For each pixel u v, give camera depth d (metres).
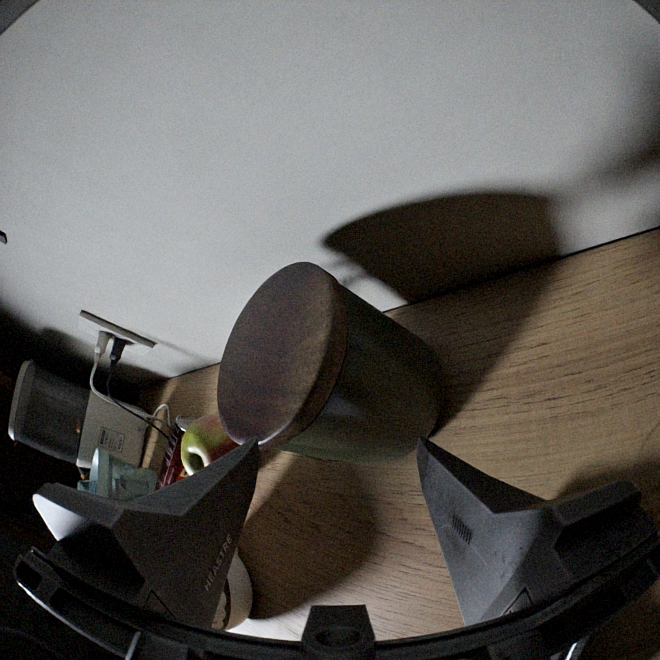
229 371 0.172
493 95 0.090
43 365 1.035
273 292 0.169
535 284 0.169
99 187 0.150
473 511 0.071
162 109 0.107
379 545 0.173
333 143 0.126
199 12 0.065
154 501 0.066
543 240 0.156
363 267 0.208
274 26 0.075
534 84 0.078
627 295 0.121
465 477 0.082
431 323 0.216
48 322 0.420
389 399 0.147
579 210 0.128
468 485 0.077
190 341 0.383
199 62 0.087
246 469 0.101
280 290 0.164
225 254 0.211
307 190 0.154
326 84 0.099
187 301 0.282
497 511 0.062
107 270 0.242
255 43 0.082
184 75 0.092
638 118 0.065
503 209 0.143
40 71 0.061
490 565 0.058
